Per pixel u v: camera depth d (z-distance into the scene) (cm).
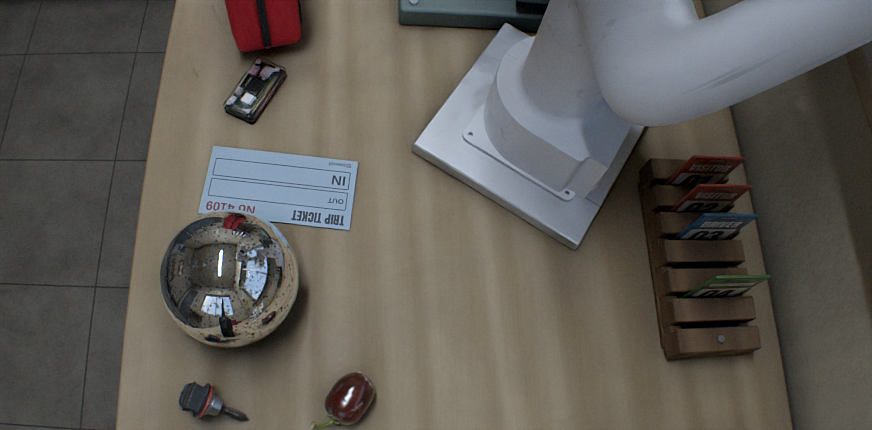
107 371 126.8
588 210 66.9
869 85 47.4
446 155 67.3
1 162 140.6
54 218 137.4
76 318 129.9
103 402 124.3
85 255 135.2
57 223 137.0
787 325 65.3
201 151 66.3
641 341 64.1
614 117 62.6
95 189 141.1
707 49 37.4
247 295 51.4
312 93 70.4
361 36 73.9
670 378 63.0
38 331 127.7
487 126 67.5
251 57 71.2
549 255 66.5
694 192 61.7
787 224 66.0
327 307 61.8
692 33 38.1
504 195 66.4
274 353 59.6
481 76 71.5
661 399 62.1
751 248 69.6
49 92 148.8
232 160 66.1
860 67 48.4
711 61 37.6
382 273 63.7
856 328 54.8
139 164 144.7
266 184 65.6
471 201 67.7
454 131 68.5
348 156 68.0
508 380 61.2
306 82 70.8
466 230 66.4
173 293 51.5
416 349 61.3
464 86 70.8
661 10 41.3
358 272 63.5
